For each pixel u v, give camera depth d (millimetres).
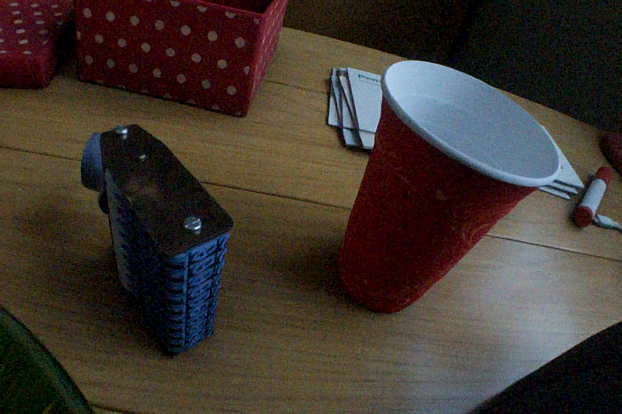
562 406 94
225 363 171
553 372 128
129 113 272
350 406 171
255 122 299
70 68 296
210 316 160
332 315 202
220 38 254
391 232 166
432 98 184
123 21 249
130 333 169
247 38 253
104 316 171
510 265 260
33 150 226
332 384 176
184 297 133
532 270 263
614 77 640
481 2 1179
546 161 152
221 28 249
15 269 172
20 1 306
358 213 184
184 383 160
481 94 180
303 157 283
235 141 278
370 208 172
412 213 154
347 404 171
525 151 167
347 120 318
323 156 290
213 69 271
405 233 162
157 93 288
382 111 152
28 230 188
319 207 253
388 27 1274
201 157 258
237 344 179
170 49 262
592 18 701
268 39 294
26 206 198
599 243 311
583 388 96
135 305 175
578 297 256
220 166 257
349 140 303
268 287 204
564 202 339
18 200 198
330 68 393
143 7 241
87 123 255
